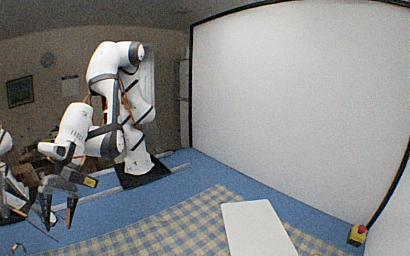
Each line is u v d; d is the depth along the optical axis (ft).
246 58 2.410
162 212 1.983
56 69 4.726
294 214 1.912
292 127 2.103
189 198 2.309
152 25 7.027
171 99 9.670
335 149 1.660
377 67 1.017
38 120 4.650
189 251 1.430
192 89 3.679
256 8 1.974
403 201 0.675
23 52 3.091
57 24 3.643
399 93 0.863
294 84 1.934
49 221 0.629
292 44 1.781
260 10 1.939
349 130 1.477
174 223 1.815
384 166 1.127
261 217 1.879
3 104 2.928
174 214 1.969
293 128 2.094
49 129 5.179
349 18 1.064
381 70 0.986
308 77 1.756
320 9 1.296
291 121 2.097
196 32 3.140
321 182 1.865
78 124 1.026
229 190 2.521
